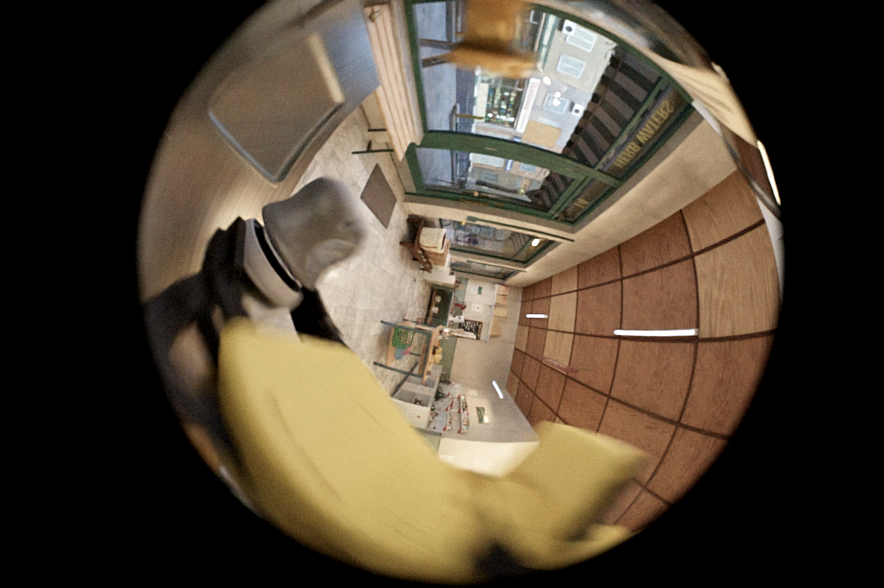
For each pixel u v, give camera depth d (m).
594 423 1.527
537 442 0.065
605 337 2.066
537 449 0.059
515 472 0.052
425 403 3.376
